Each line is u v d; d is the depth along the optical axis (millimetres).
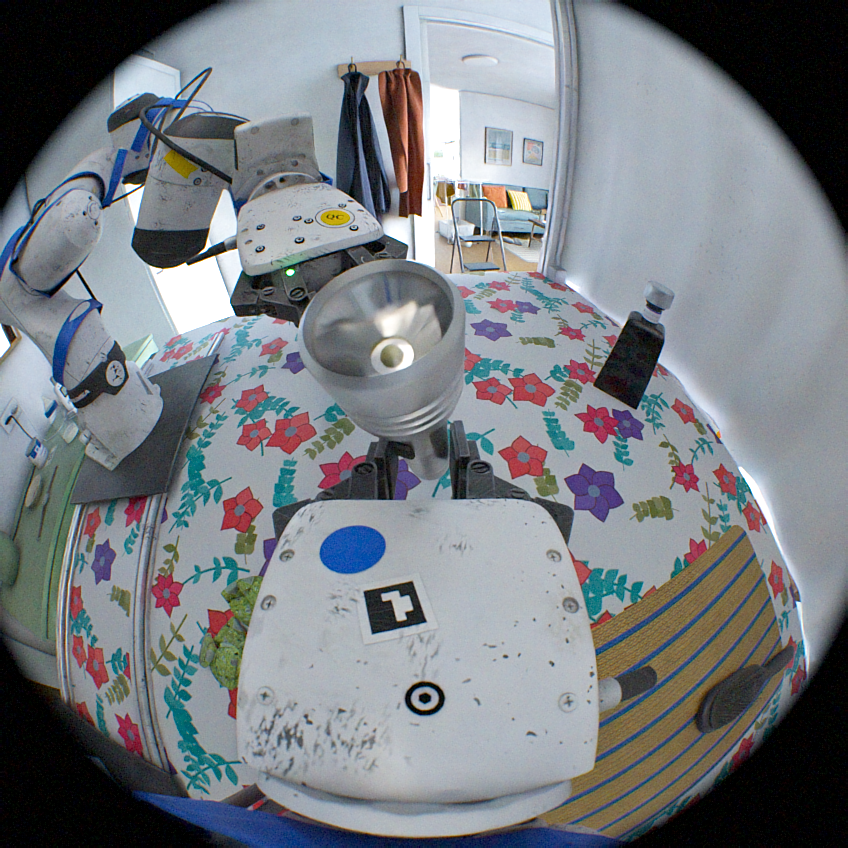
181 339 580
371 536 88
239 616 190
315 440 351
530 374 418
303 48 434
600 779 82
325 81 624
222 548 257
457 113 4116
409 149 968
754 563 178
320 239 158
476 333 492
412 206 1219
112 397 267
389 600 66
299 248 153
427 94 787
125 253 539
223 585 230
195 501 293
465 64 1495
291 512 120
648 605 194
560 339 482
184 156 121
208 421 382
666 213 306
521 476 308
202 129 114
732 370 284
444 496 298
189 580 228
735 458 287
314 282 188
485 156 3458
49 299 142
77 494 253
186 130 105
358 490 123
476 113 2830
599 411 366
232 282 1274
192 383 406
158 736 88
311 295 147
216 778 79
